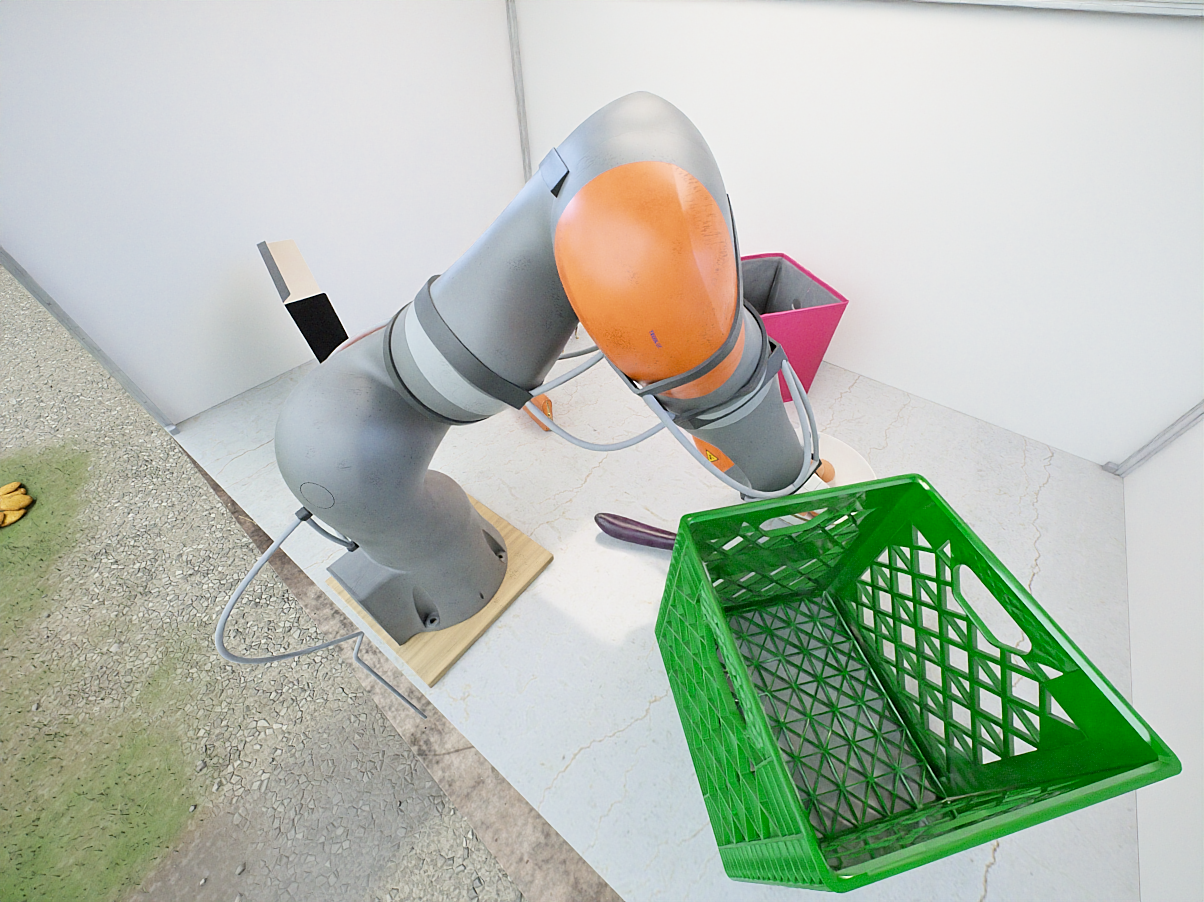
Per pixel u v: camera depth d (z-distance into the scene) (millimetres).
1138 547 891
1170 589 771
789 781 363
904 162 971
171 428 1062
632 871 575
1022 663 762
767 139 1096
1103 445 1055
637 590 834
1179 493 867
